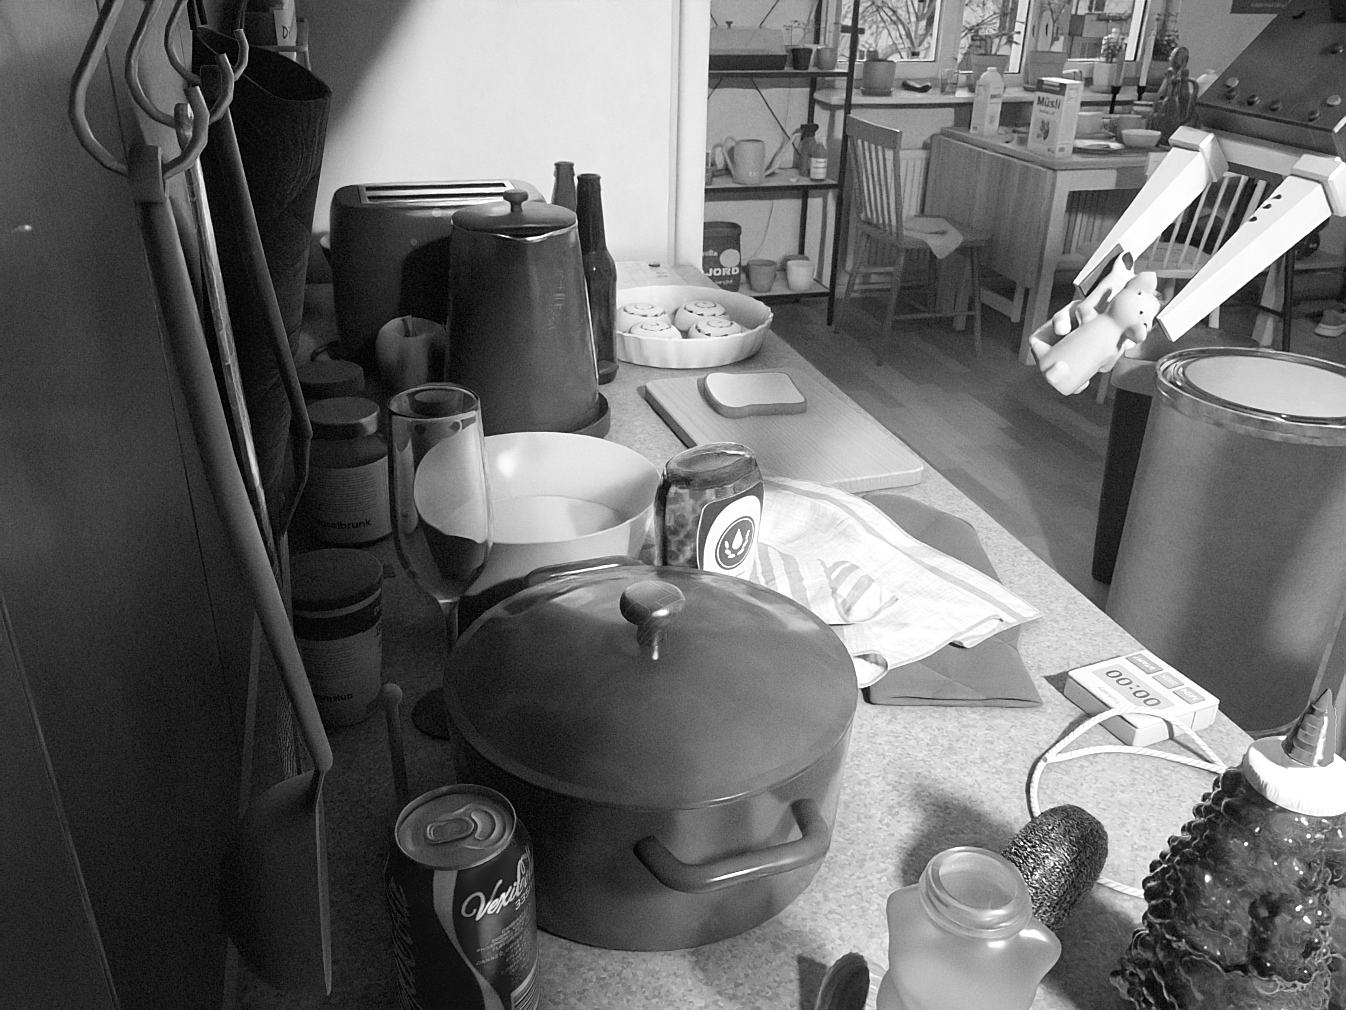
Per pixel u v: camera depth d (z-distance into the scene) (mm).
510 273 1029
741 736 536
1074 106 3758
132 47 363
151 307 535
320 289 1607
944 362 4156
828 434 1124
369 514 912
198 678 552
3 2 339
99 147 291
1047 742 716
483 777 540
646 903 534
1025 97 4507
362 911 579
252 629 801
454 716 558
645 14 1615
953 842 633
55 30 402
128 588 421
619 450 887
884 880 606
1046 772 689
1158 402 2107
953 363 4148
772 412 1165
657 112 1680
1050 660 799
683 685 561
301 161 631
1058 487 3196
